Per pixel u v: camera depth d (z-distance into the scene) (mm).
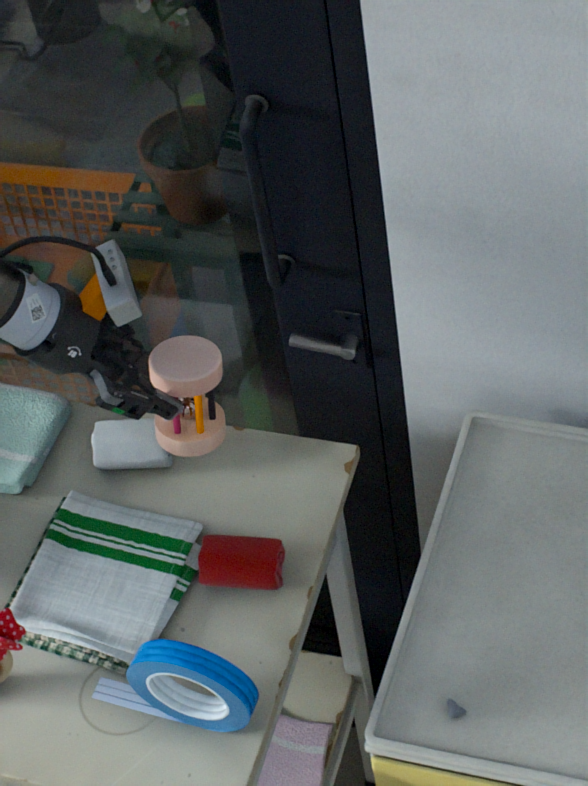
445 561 1592
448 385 1724
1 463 1729
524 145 1424
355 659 2006
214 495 1696
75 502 1692
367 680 2064
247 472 1710
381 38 1372
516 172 1452
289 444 1727
